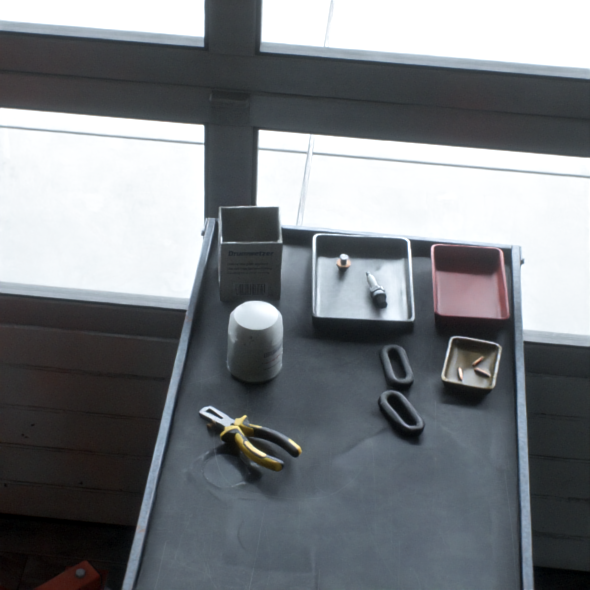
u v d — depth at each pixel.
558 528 2.775
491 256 2.247
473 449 1.948
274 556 1.794
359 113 2.223
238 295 2.158
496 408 2.011
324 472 1.906
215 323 2.125
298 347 2.092
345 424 1.975
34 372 2.645
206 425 1.953
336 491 1.881
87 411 2.696
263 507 1.855
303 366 2.061
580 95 2.165
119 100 2.250
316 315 2.105
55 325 2.566
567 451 2.642
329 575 1.775
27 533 2.903
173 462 1.909
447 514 1.858
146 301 2.530
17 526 2.916
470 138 2.232
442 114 2.210
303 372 2.052
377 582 1.769
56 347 2.599
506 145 2.234
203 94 2.228
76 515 2.887
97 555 2.867
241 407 1.993
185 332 2.080
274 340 1.991
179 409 1.985
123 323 2.547
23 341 2.598
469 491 1.890
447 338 2.119
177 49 2.185
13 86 2.252
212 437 1.947
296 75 2.191
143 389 2.645
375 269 2.228
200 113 2.251
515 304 2.156
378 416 1.990
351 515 1.850
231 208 2.162
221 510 1.849
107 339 2.575
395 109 2.212
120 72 2.217
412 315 2.113
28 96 2.262
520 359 2.063
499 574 1.786
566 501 2.725
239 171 2.314
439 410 2.003
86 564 2.659
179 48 2.185
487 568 1.793
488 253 2.244
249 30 2.149
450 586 1.769
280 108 2.231
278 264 2.124
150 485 1.853
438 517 1.853
